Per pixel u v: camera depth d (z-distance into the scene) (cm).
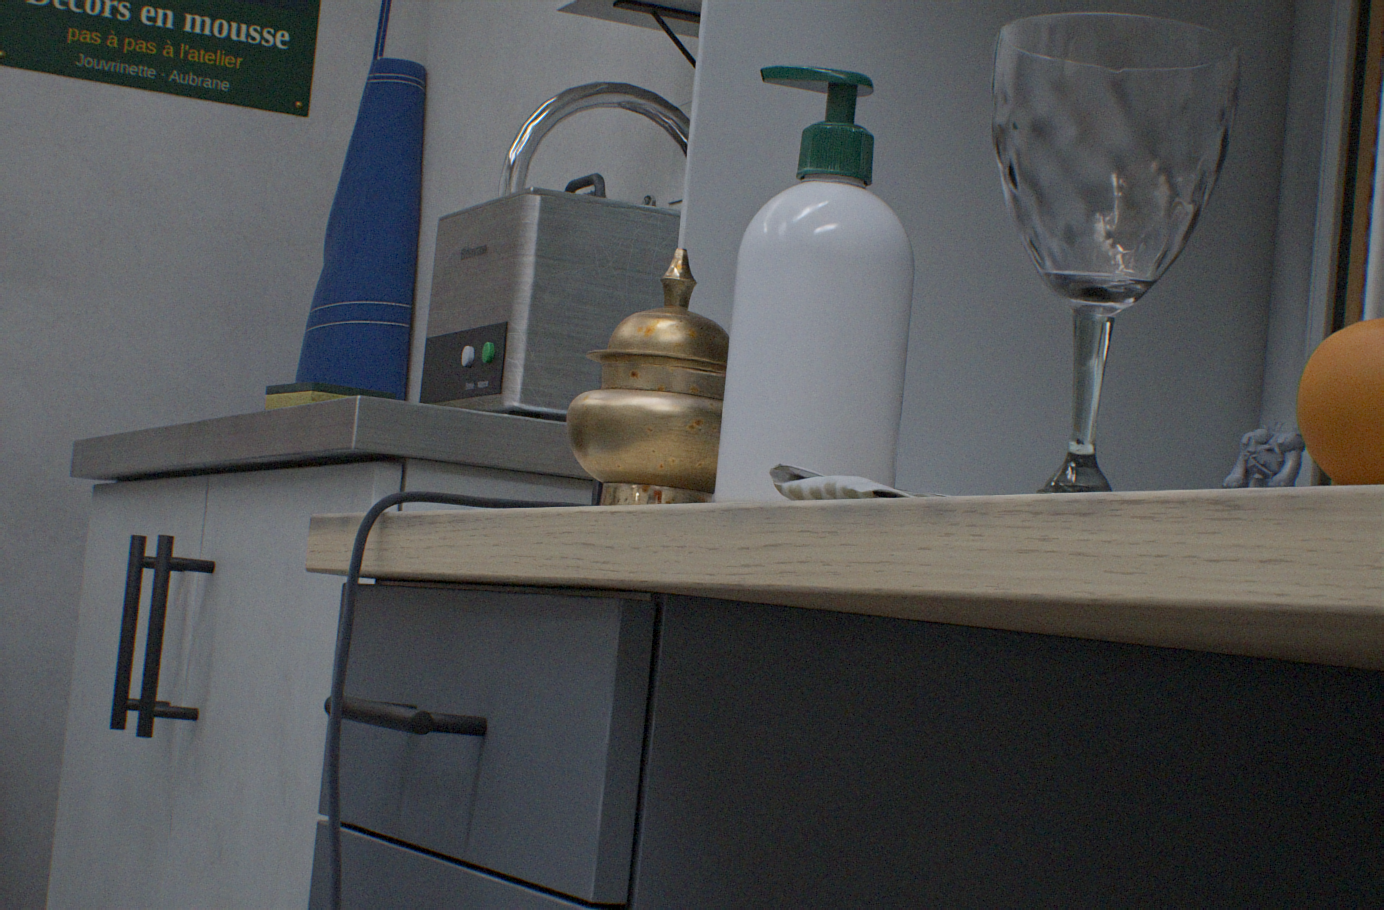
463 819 141.7
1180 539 81.8
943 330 154.1
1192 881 136.8
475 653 142.9
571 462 183.7
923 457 153.5
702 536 113.4
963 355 154.6
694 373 131.5
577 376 189.4
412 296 361.6
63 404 370.4
